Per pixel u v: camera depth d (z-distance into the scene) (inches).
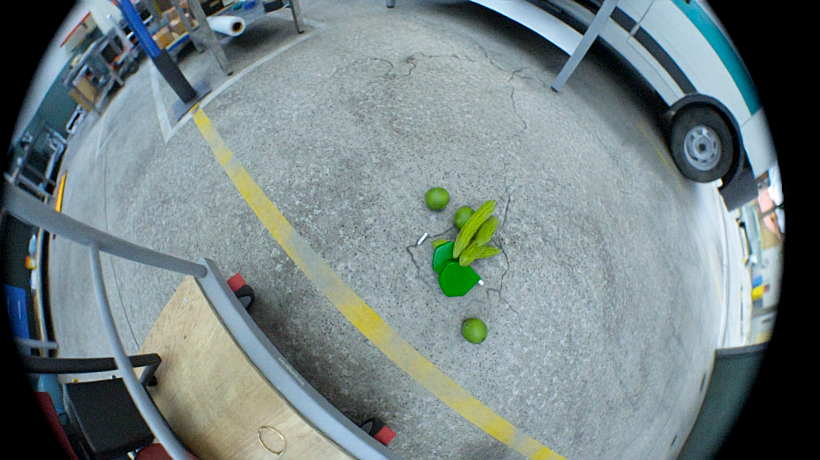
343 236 23.47
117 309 18.35
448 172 26.12
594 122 32.24
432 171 26.05
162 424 3.20
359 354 20.22
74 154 29.63
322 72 31.24
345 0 43.47
